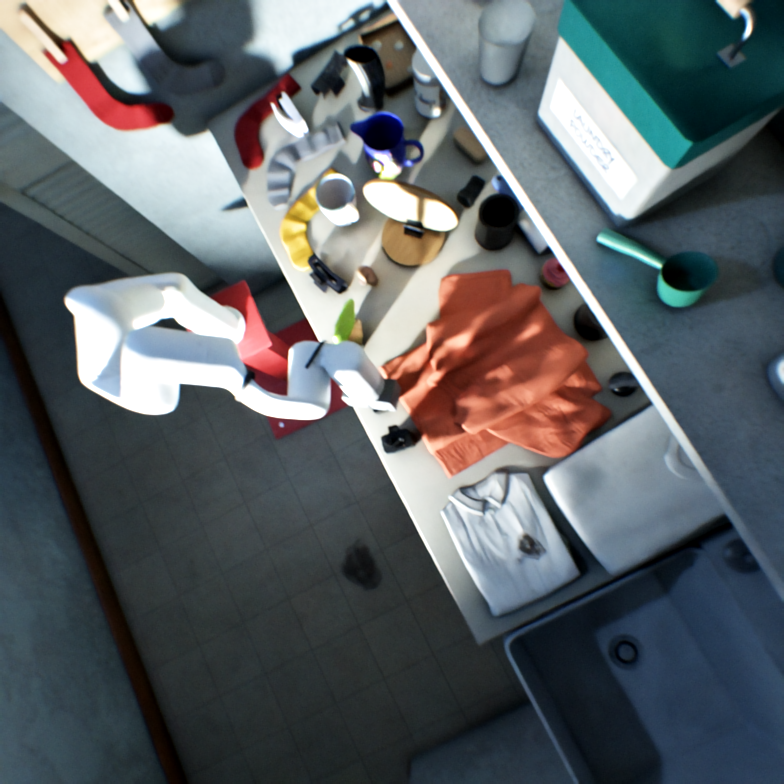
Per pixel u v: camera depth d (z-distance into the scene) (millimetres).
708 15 368
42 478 1963
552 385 876
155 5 872
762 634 863
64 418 2144
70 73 898
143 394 692
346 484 1904
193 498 1998
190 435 2037
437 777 1561
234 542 1946
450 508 947
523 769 1395
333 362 741
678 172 414
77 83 918
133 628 1966
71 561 1886
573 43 411
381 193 894
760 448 457
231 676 1878
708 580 934
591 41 391
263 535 1931
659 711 1141
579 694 1172
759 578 875
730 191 492
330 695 1810
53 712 1527
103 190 1386
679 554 901
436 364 939
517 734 1561
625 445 846
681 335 482
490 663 1736
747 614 872
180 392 2070
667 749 1128
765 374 465
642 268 496
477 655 1746
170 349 677
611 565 819
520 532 911
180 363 684
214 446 2013
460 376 968
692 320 482
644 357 485
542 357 913
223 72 1043
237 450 1995
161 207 1346
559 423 917
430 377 961
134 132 1098
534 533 907
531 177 528
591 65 406
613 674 1166
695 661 1142
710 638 1069
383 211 999
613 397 928
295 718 1819
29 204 1304
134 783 1658
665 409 478
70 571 1858
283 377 1770
